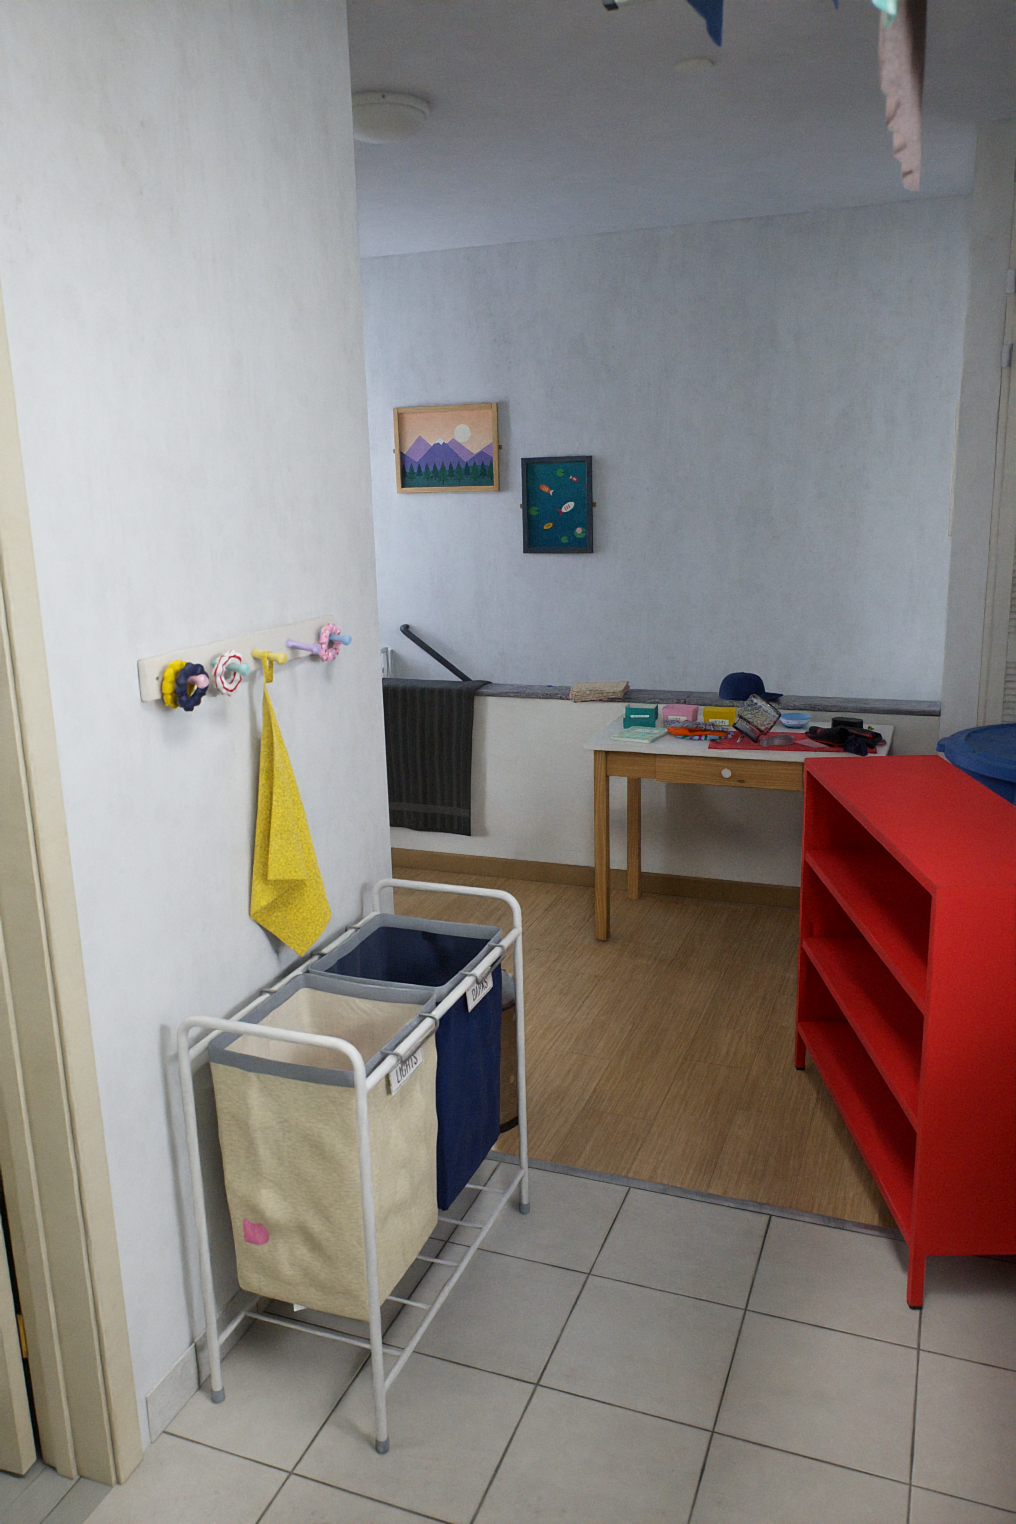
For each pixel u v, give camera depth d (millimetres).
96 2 1739
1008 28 2906
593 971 3992
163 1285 2088
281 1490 1976
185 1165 2128
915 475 5020
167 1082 2062
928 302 4849
